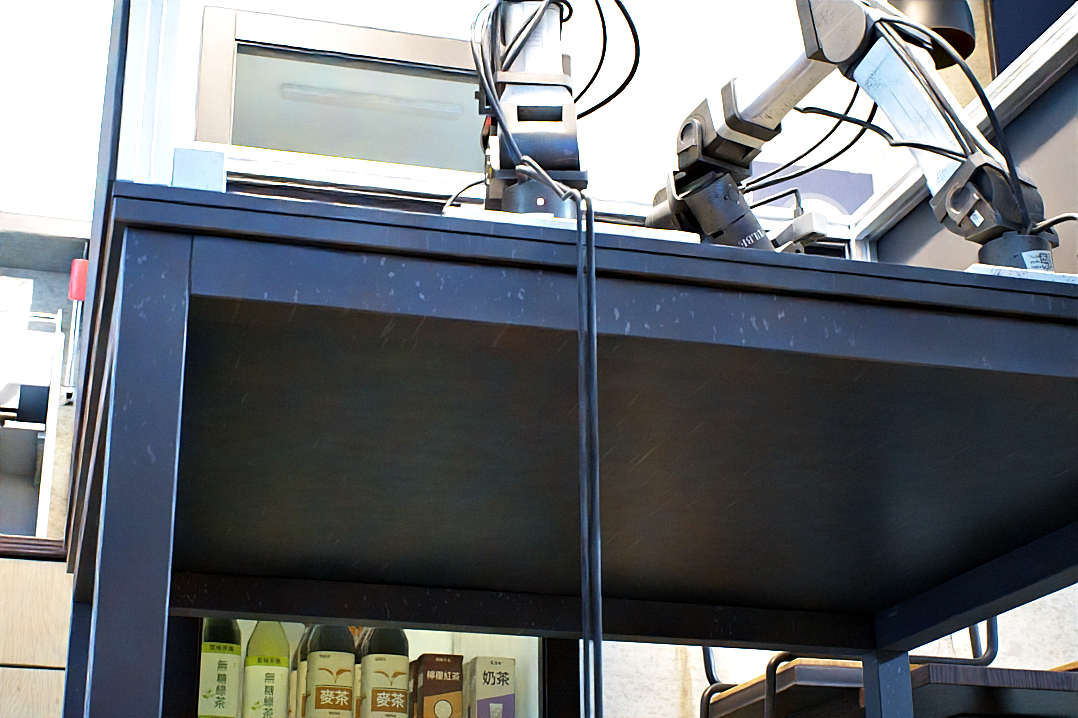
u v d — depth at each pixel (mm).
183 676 2415
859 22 1769
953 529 2067
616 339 1369
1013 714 2817
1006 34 3815
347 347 1532
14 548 2545
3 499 2976
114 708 1185
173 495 1243
